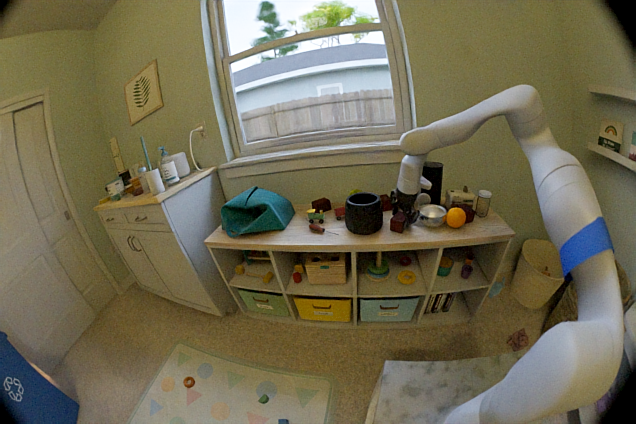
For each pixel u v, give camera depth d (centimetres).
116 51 86.0
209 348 94.7
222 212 89.5
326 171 101.0
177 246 85.3
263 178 110.6
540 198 15.5
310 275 91.1
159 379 69.8
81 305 92.8
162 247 91.4
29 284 46.9
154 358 83.1
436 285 76.6
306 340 97.3
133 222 90.4
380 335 91.6
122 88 101.2
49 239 75.6
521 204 78.9
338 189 103.9
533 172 18.2
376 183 97.8
